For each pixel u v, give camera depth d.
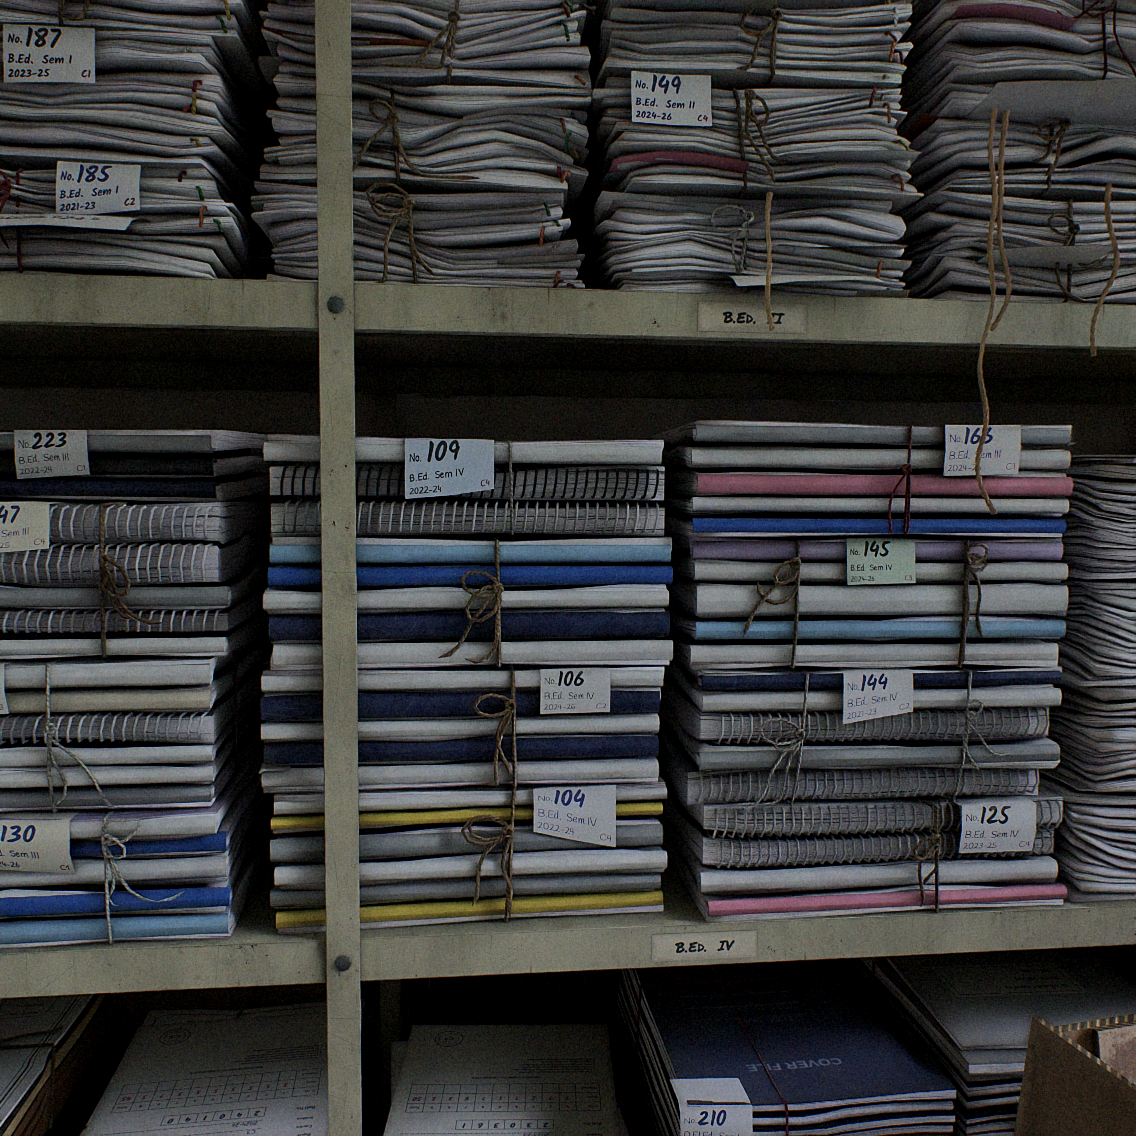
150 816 0.728
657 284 0.757
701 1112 0.814
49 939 0.729
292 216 0.735
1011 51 0.773
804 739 0.785
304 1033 1.038
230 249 0.750
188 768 0.733
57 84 0.711
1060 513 0.790
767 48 0.755
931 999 0.943
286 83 0.718
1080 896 0.822
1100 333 0.780
